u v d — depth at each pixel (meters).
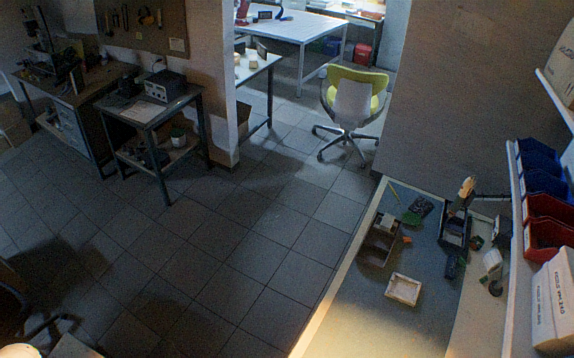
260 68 2.560
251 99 3.695
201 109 2.343
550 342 0.433
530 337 0.480
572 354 0.422
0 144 2.702
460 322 0.922
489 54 1.691
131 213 2.319
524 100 1.714
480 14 1.561
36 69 2.484
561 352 0.433
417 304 0.986
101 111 2.096
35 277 1.739
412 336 0.896
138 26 2.162
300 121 3.399
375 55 4.751
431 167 2.461
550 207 0.726
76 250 1.986
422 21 1.818
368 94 2.452
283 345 1.679
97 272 1.886
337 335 0.905
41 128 3.134
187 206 2.424
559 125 1.634
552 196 0.719
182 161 2.374
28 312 1.182
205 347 1.624
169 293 1.863
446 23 1.736
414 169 2.559
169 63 2.288
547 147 0.929
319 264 2.120
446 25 1.745
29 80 2.380
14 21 2.453
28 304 1.201
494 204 2.318
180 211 2.380
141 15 2.074
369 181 2.764
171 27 2.018
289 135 3.195
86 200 2.365
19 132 2.821
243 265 2.076
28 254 1.867
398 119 2.368
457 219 1.269
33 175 2.520
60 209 2.252
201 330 1.703
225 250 2.154
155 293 1.848
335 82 2.488
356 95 2.455
